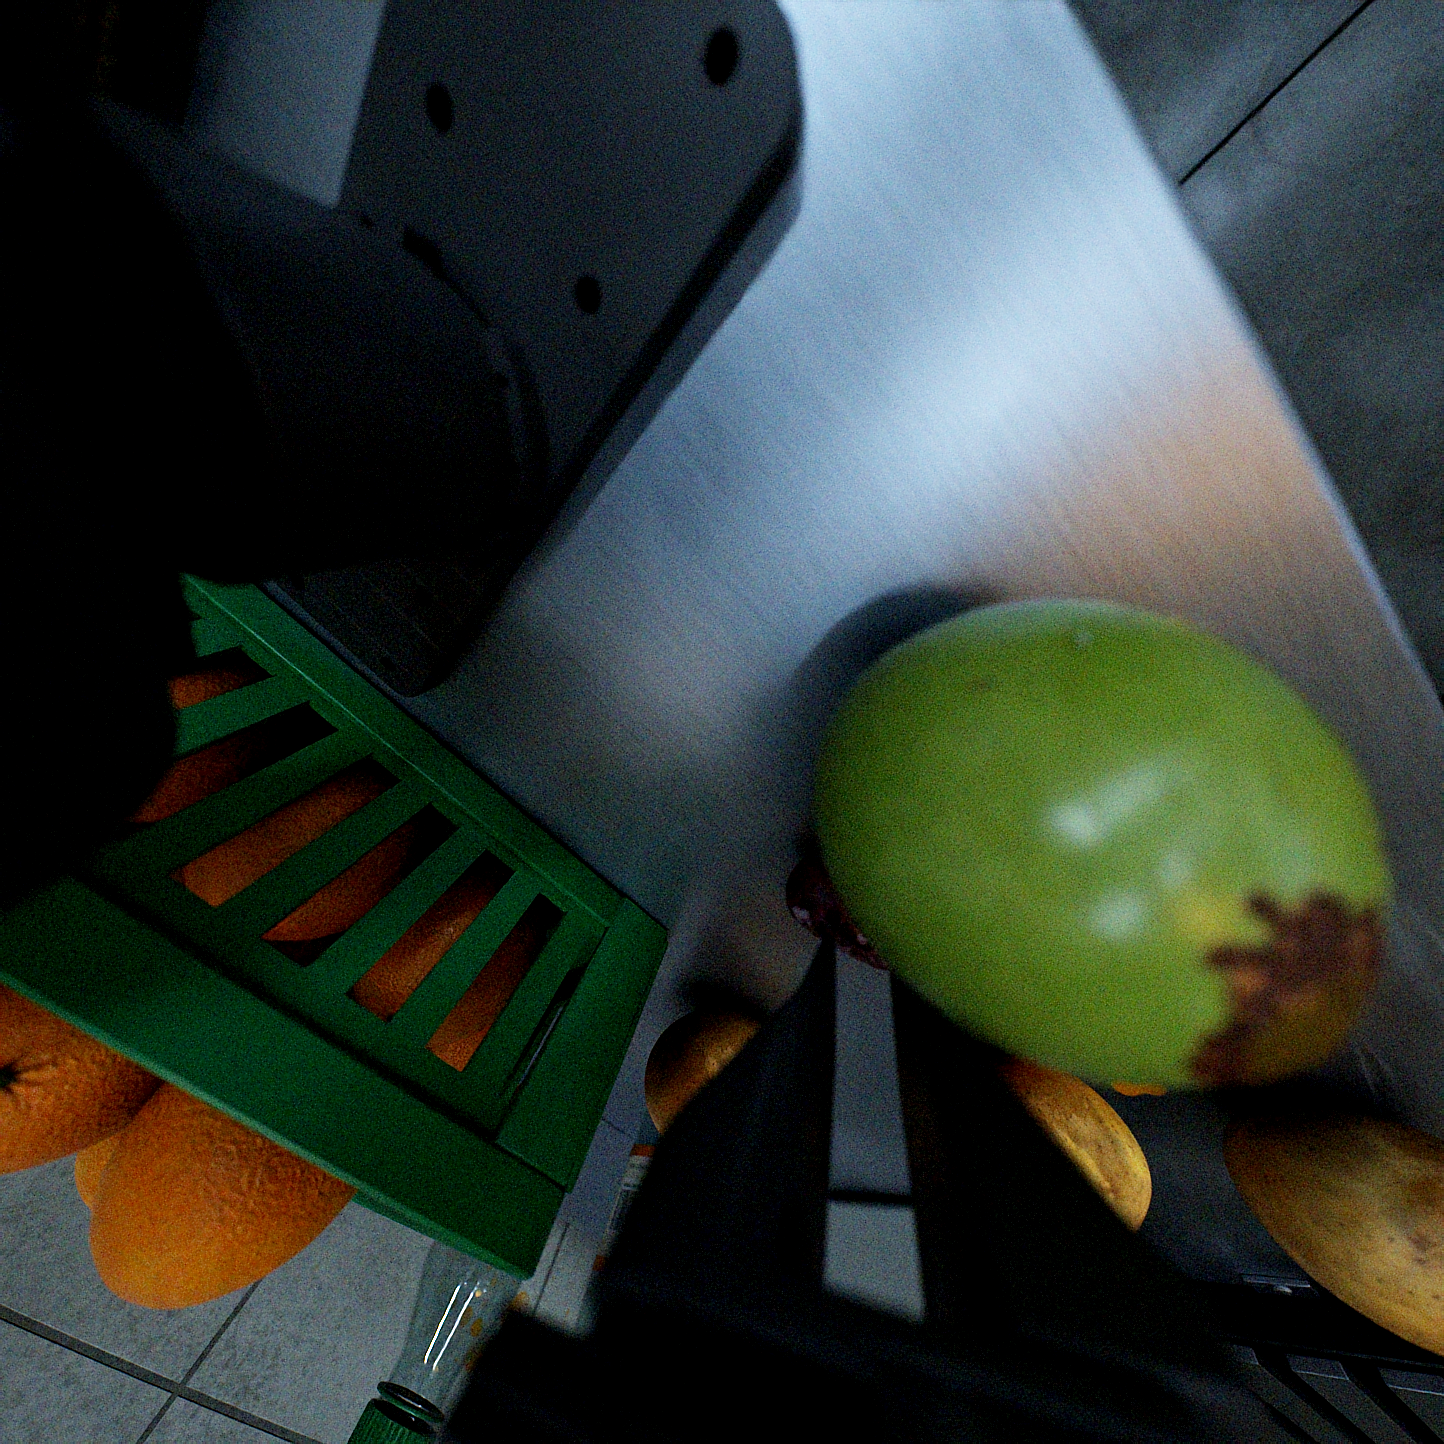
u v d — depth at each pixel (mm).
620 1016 176
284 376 56
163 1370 228
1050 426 85
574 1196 373
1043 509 92
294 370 57
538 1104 142
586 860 204
